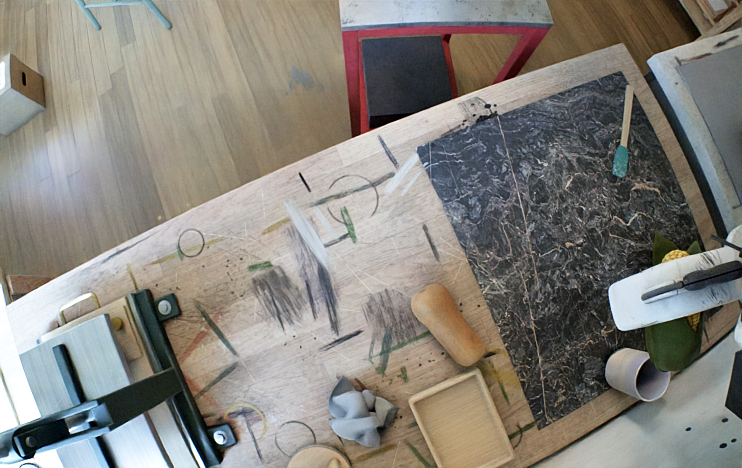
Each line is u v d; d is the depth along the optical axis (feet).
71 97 5.055
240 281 1.926
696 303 0.625
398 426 1.841
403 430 1.838
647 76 2.168
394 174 1.986
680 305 0.638
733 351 1.708
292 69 5.050
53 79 5.103
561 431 1.826
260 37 5.119
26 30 5.249
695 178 2.111
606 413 1.833
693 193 1.974
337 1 5.183
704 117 1.948
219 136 4.948
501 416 1.842
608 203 1.956
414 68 3.927
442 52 3.950
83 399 1.526
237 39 5.119
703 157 1.979
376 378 1.870
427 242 1.946
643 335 1.871
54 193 4.878
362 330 1.898
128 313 1.797
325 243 1.947
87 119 5.006
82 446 1.506
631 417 1.779
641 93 2.047
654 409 1.720
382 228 1.954
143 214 4.833
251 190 1.979
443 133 2.011
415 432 1.836
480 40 5.103
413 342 1.890
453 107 2.028
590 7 5.200
